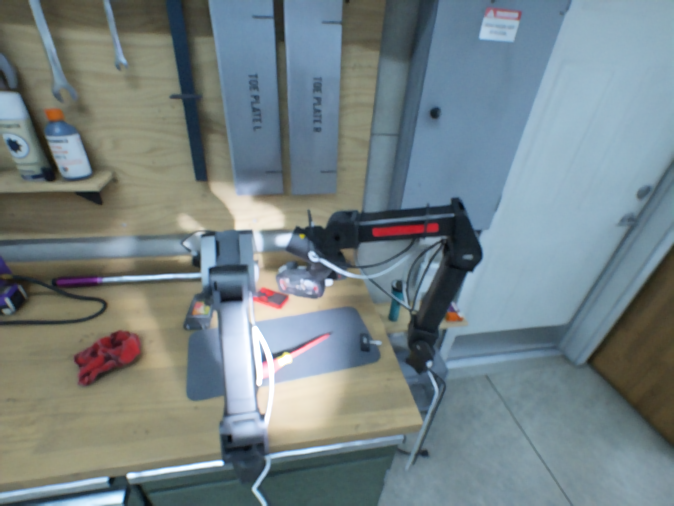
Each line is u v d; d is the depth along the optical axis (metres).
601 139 1.326
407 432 0.740
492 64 0.872
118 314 0.953
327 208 1.119
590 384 1.890
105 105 0.844
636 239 1.624
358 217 0.670
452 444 1.556
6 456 0.624
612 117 1.279
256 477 0.611
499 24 0.821
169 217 1.041
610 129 1.307
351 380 0.814
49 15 0.732
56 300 0.985
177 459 0.643
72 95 0.781
